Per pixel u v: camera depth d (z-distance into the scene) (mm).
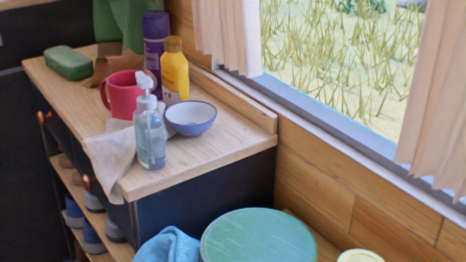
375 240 810
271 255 768
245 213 856
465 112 553
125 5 1170
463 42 532
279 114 934
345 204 848
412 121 638
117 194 825
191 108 973
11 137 1374
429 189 709
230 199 954
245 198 979
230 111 1030
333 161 842
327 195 883
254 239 799
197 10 1008
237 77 1057
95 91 1110
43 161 1466
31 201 1498
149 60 1021
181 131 904
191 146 911
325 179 875
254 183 976
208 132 955
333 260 873
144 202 830
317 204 916
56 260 1647
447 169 605
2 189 1423
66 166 1359
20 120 1370
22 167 1433
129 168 849
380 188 766
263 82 1000
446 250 688
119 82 974
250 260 758
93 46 1357
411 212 725
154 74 1033
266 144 941
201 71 1109
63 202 1508
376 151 779
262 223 833
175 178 843
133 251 1091
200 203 910
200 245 789
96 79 1108
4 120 1342
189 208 899
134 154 852
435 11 548
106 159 846
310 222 952
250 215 852
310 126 883
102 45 1325
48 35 1347
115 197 825
